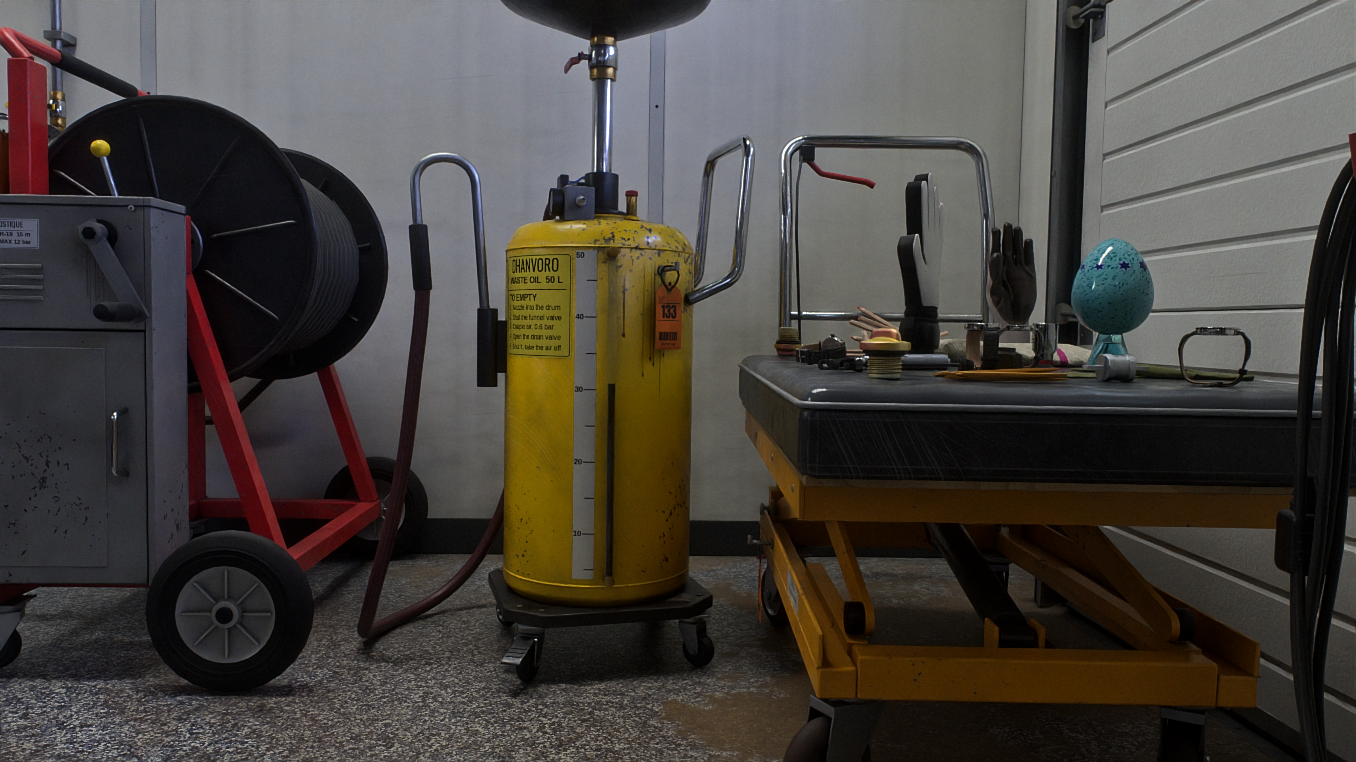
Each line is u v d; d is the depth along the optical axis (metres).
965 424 0.908
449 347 2.423
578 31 1.692
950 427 0.909
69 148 1.708
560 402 1.587
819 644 1.096
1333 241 0.716
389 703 1.481
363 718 1.423
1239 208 1.477
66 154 1.709
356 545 2.356
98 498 1.536
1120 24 1.848
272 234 1.730
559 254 1.575
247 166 1.721
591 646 1.760
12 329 1.626
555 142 2.405
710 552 2.470
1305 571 0.748
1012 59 2.436
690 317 1.692
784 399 1.067
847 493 1.046
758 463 2.469
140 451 1.536
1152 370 1.114
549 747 1.336
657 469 1.625
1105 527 1.878
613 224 1.585
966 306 2.467
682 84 2.409
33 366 1.521
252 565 1.489
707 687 1.569
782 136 2.425
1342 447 0.732
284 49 2.368
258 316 1.737
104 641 1.743
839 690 1.099
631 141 2.412
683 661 1.689
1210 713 1.492
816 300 2.451
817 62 2.418
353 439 2.292
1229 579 1.489
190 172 1.718
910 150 2.439
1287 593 1.361
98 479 1.534
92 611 1.920
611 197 1.701
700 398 2.454
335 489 2.345
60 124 2.305
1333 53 1.283
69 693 1.499
